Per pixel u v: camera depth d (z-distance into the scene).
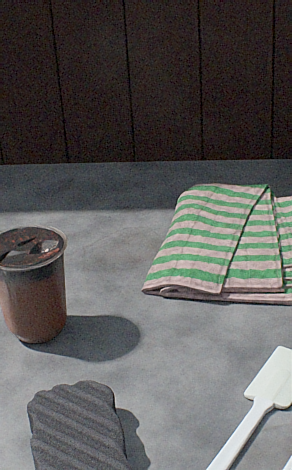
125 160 1.357
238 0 1.196
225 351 0.848
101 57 1.263
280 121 1.296
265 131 1.307
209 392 0.792
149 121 1.315
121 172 1.255
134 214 1.130
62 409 0.731
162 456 0.719
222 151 1.333
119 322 0.905
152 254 1.032
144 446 0.731
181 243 0.991
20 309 0.836
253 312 0.906
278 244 0.989
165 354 0.849
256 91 1.272
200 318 0.903
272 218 1.041
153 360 0.842
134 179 1.230
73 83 1.290
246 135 1.314
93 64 1.270
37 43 1.258
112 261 1.022
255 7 1.200
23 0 1.222
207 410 0.769
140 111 1.306
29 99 1.310
